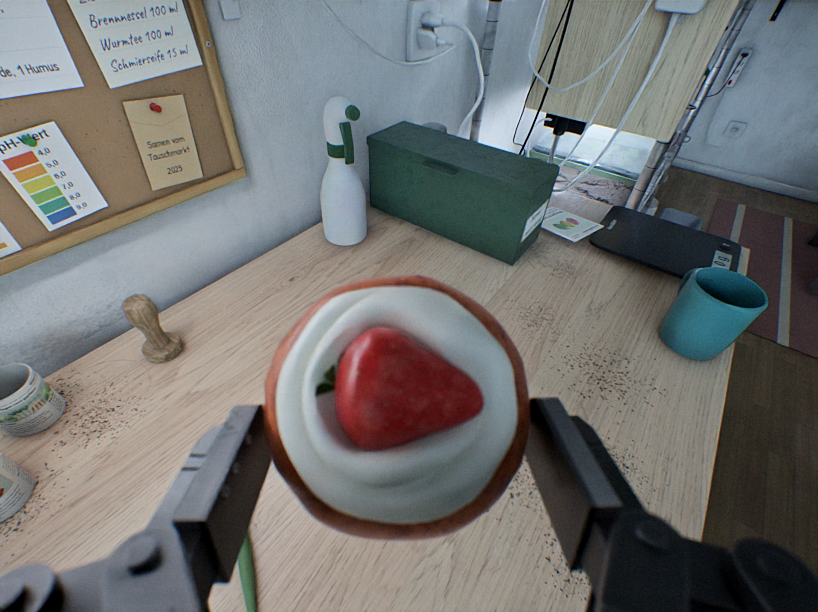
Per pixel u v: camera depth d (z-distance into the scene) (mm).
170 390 446
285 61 544
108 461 386
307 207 699
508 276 619
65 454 389
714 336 470
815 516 1107
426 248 665
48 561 324
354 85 663
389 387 79
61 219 408
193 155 487
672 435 429
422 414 82
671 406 456
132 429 411
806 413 1352
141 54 402
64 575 71
